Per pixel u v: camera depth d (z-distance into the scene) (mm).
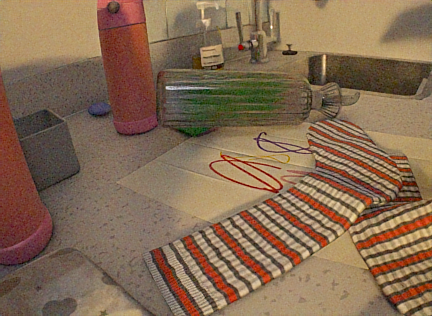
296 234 201
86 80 506
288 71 761
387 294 148
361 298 151
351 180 250
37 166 253
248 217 221
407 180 251
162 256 183
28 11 393
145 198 255
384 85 811
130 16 344
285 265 176
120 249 193
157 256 183
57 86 457
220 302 150
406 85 777
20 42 393
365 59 816
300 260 181
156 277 166
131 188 269
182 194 260
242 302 155
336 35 879
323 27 892
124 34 346
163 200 252
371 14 802
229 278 167
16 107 394
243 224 214
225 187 269
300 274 174
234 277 168
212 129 390
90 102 520
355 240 193
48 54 444
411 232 182
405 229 185
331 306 149
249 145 347
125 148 353
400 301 140
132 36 353
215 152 334
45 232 184
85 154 340
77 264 142
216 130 392
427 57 758
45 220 189
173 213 235
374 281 162
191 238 201
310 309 148
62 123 273
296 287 164
